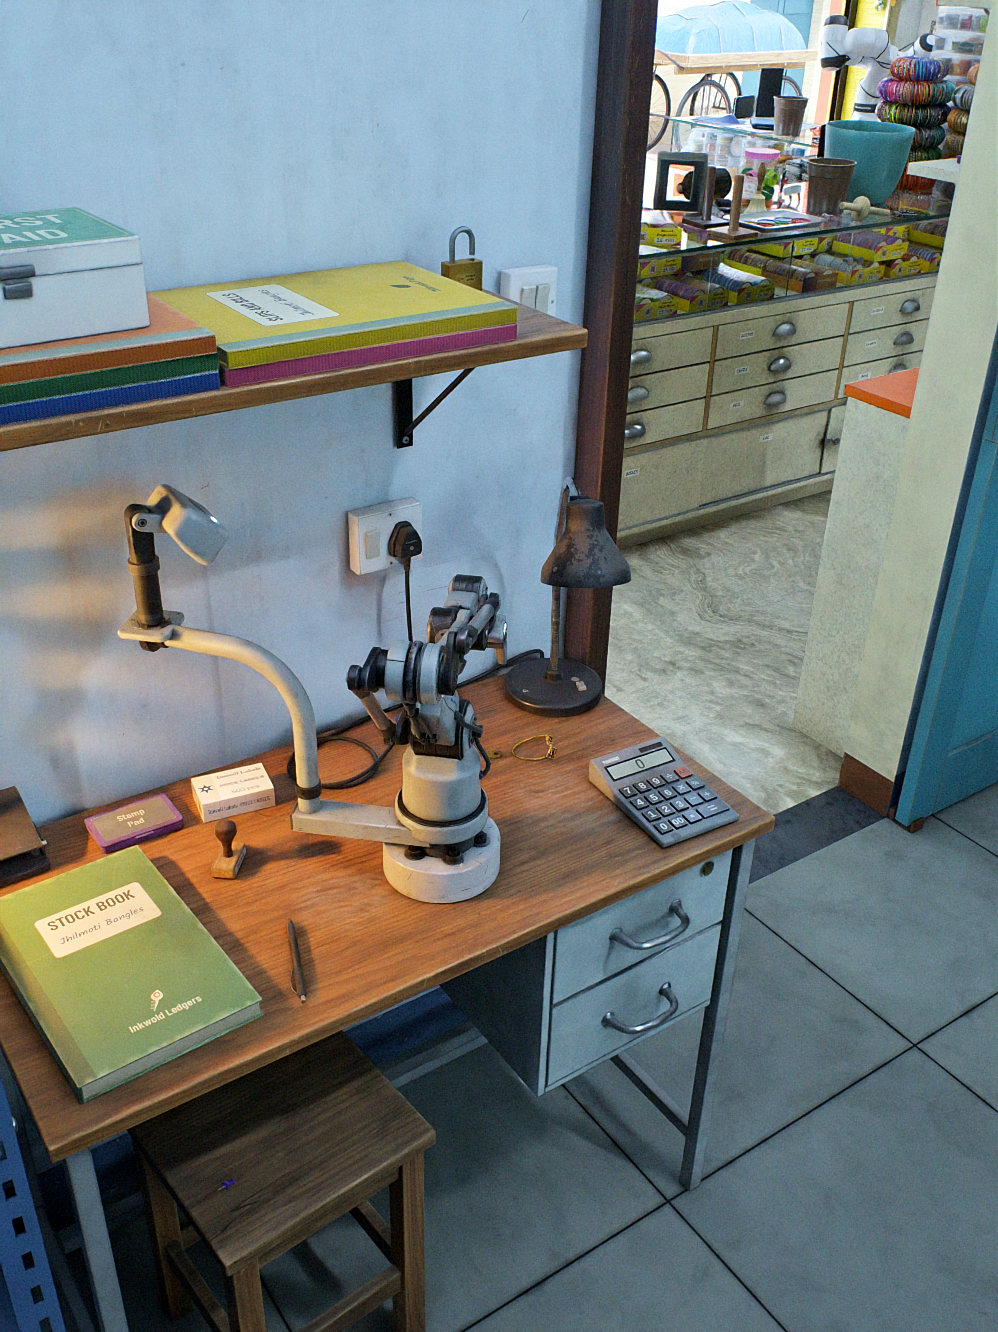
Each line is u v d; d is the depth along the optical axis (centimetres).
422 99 150.2
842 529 293.0
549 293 169.5
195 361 120.0
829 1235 198.1
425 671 123.9
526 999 161.9
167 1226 172.9
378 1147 157.4
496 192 161.4
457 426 174.0
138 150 134.3
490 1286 189.1
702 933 172.7
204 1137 157.9
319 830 150.1
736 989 243.7
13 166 128.1
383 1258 192.6
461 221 160.4
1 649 150.0
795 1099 221.1
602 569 160.3
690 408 398.1
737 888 172.1
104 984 134.2
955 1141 214.3
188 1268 171.3
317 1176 153.5
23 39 123.7
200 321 129.8
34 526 145.7
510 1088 221.5
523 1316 185.2
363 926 146.6
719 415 407.0
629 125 160.7
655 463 400.5
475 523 183.4
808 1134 214.7
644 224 368.2
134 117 132.6
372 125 148.0
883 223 411.2
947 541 257.1
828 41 538.6
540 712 186.1
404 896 151.4
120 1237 194.4
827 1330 184.6
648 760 172.6
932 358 248.1
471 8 148.7
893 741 284.3
